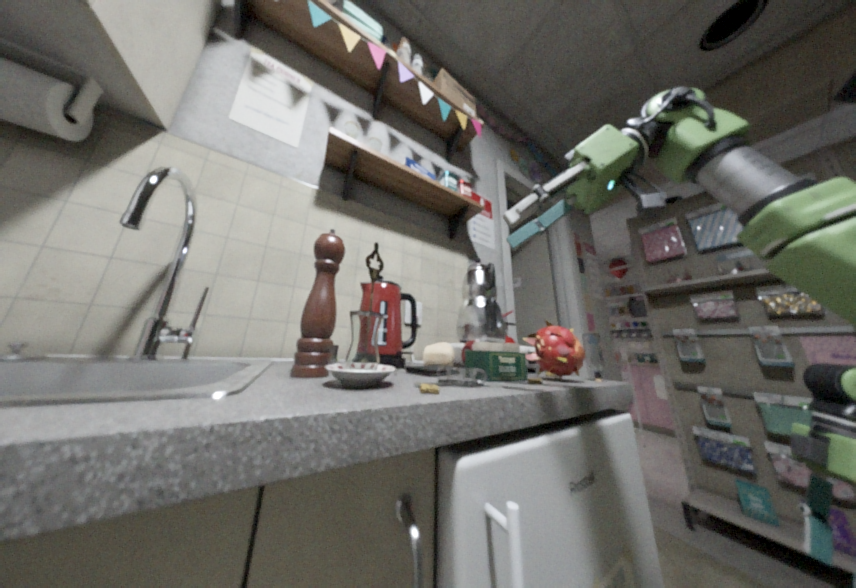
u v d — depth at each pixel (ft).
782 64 4.056
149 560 0.494
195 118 2.196
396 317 2.091
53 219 1.599
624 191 6.268
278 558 0.603
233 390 0.767
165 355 1.750
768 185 0.786
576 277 5.858
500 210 4.631
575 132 5.881
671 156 1.029
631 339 13.558
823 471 1.283
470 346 1.819
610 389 1.550
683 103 0.995
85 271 1.627
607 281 15.245
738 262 4.890
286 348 2.180
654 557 1.399
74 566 0.447
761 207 0.788
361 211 2.923
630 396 1.700
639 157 1.069
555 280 6.256
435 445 0.774
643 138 1.059
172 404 0.618
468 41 4.251
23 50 1.490
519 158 5.627
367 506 0.738
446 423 0.815
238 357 1.978
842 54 3.579
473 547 0.771
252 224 2.243
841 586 3.708
